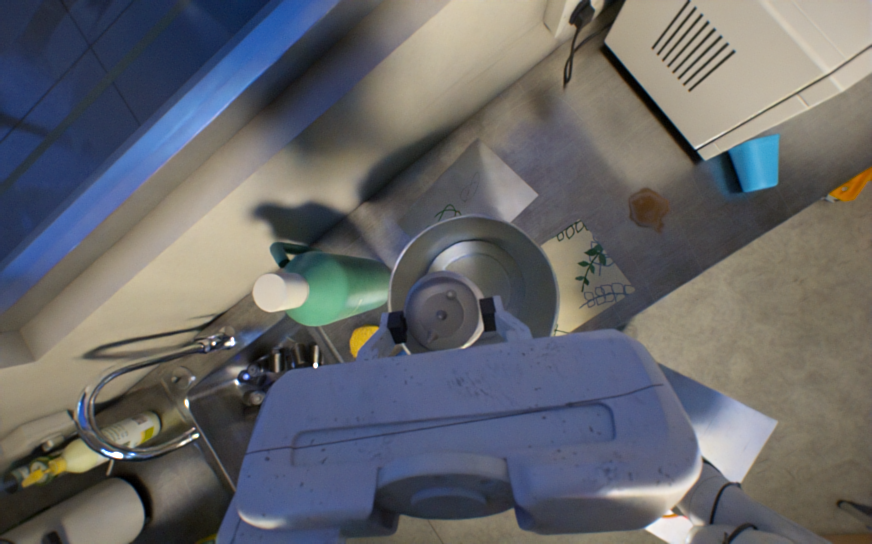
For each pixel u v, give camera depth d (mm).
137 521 887
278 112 466
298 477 128
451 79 575
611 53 699
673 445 103
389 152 666
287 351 1029
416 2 429
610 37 666
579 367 140
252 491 128
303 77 459
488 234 608
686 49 545
